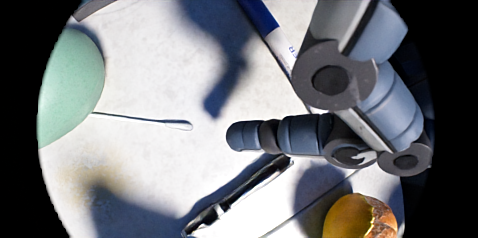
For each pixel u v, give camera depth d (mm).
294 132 72
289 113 146
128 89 118
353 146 58
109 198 114
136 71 119
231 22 135
